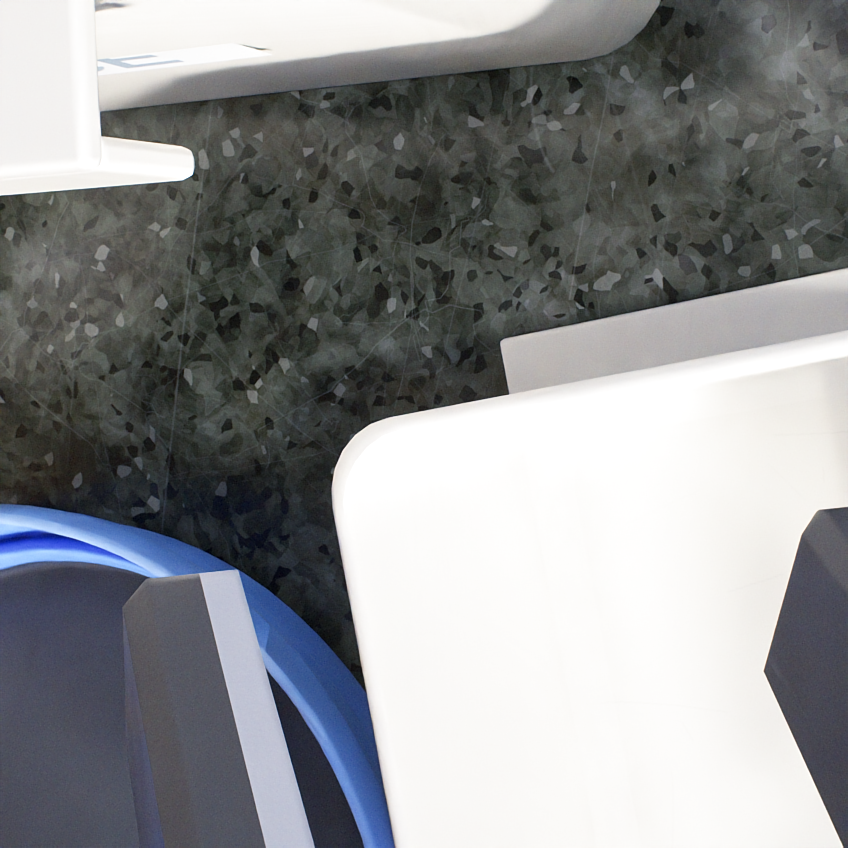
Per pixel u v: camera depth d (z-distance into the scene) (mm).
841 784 147
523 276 330
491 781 288
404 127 339
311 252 349
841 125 303
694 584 316
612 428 320
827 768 149
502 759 293
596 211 323
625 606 322
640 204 319
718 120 312
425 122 337
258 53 273
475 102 332
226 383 360
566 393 246
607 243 322
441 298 337
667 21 315
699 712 317
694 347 312
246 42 265
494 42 282
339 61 297
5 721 384
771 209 309
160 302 365
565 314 327
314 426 351
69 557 366
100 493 375
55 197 375
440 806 271
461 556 293
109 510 374
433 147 336
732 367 235
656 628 319
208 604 134
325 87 345
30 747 381
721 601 314
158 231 364
